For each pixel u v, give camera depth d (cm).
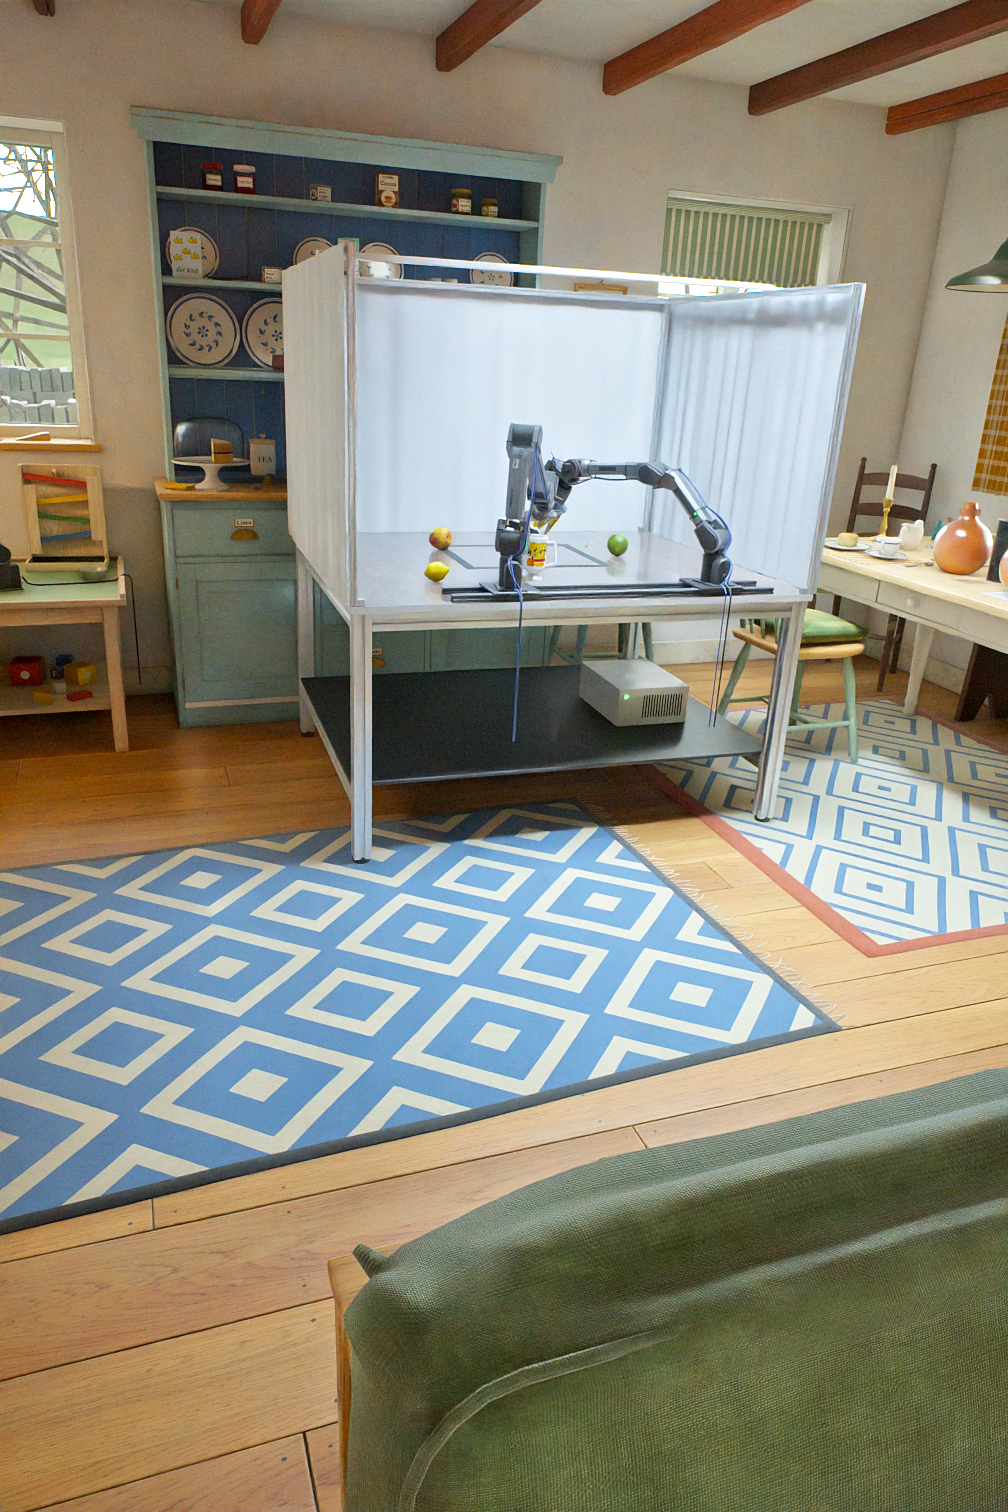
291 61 365.4
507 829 319.3
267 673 395.3
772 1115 203.1
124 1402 142.3
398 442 365.7
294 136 352.1
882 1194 48.3
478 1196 180.1
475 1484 38.0
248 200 359.1
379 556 330.9
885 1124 55.4
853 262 463.8
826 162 443.1
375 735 325.7
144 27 348.0
